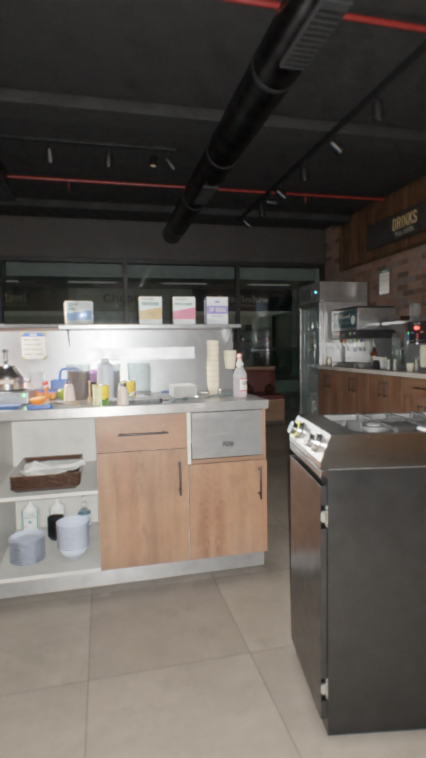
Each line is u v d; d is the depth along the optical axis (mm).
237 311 7306
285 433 6321
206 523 2396
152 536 2336
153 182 5263
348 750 1375
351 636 1407
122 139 4164
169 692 1618
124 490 2289
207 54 2972
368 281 6375
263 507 2463
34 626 2016
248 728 1460
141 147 4288
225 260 7200
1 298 6589
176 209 5426
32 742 1422
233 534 2434
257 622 2018
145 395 2726
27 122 3822
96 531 2744
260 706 1548
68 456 2668
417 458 1382
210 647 1856
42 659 1801
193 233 7061
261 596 2227
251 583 2350
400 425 1694
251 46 2900
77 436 2844
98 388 2228
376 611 1407
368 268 6364
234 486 2418
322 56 3012
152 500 2324
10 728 1476
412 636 1419
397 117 3843
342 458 1368
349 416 1746
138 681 1674
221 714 1517
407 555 1401
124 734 1445
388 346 5684
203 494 2383
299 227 7392
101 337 2846
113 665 1760
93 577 2341
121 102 3490
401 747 1382
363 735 1427
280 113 3744
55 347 2789
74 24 2676
